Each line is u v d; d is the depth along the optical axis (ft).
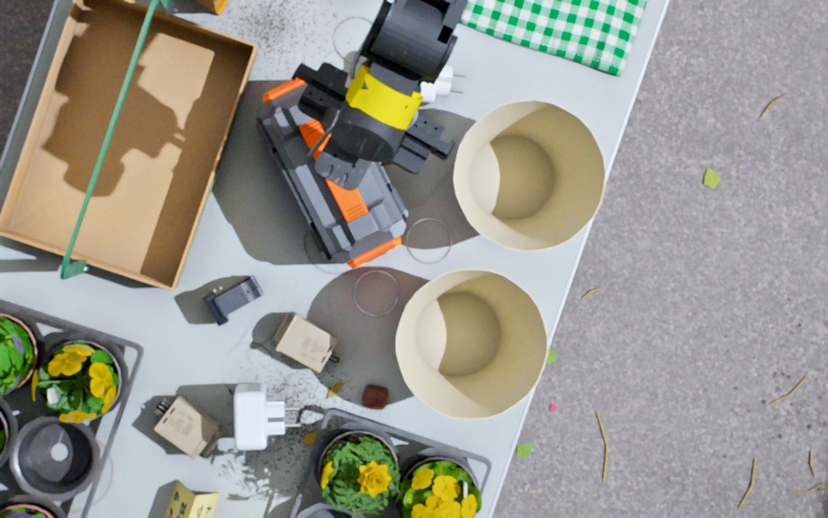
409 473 6.576
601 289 9.221
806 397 9.323
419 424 6.858
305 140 6.300
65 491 6.619
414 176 6.828
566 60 6.861
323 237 6.332
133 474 6.778
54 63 6.466
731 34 9.234
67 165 6.708
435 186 6.836
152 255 6.743
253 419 6.446
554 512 9.237
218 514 6.808
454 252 6.849
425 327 6.840
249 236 6.785
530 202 6.857
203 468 6.798
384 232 6.301
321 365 6.673
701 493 9.294
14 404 6.735
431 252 6.842
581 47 6.849
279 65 6.775
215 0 6.271
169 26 6.723
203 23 6.748
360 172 5.405
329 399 6.828
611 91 6.878
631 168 9.215
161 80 6.726
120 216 6.729
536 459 9.221
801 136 9.279
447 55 5.097
